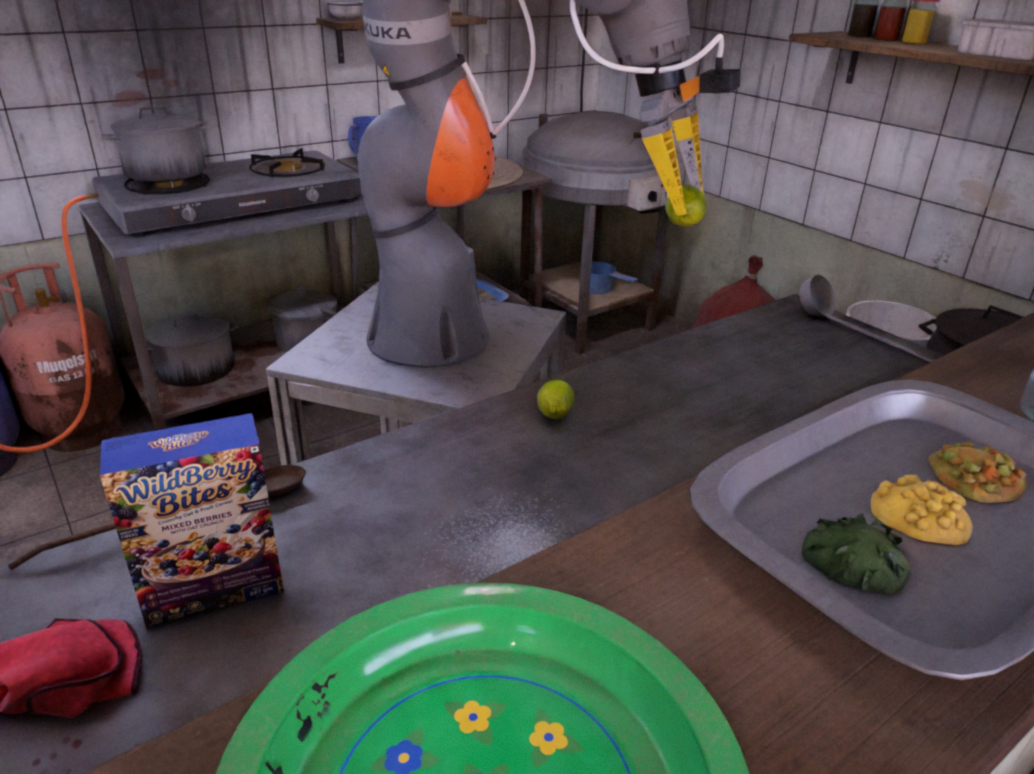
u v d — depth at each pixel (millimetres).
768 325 1495
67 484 2352
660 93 1002
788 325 1497
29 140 2333
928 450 669
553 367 1700
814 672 465
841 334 1470
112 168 2496
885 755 419
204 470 747
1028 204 2216
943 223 2425
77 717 715
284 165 2529
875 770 411
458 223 3322
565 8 3240
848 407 684
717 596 517
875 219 2604
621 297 3216
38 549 877
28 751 684
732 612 505
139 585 778
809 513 590
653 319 3377
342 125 2886
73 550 903
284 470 1031
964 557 553
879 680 461
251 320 3008
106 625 777
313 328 2753
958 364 817
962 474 620
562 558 544
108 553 901
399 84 1223
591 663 455
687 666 466
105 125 2434
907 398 716
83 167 2447
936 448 673
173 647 787
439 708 432
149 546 761
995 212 2293
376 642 451
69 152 2407
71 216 2485
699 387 1279
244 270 2907
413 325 1421
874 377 1327
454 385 1384
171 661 772
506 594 478
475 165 1295
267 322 3006
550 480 1048
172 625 812
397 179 1310
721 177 3080
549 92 3370
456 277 1417
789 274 2953
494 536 947
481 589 481
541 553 547
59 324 2325
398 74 1214
